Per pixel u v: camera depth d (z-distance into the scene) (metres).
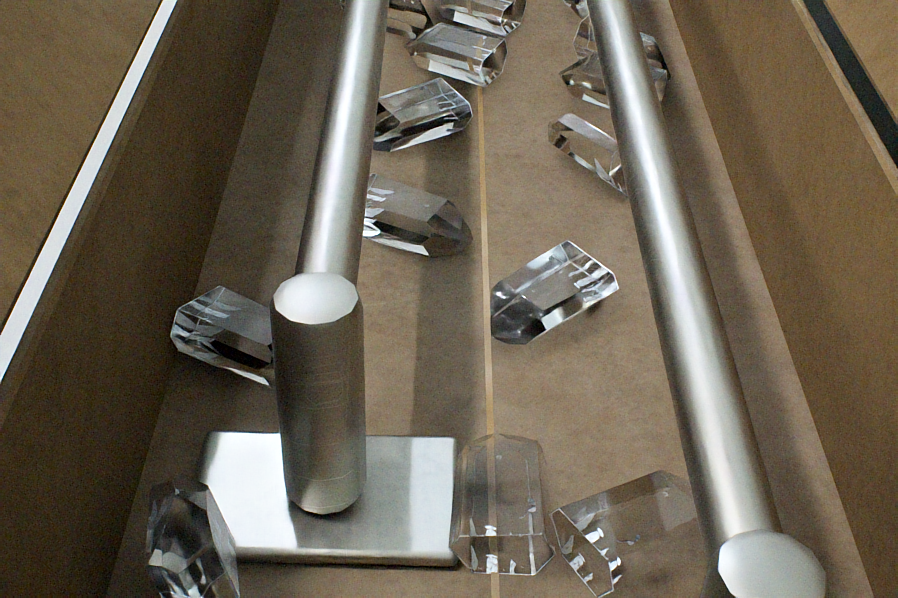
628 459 0.323
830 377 0.324
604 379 0.349
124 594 0.281
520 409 0.338
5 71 0.249
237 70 0.440
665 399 0.343
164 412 0.331
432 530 0.294
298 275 0.268
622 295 0.382
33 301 0.388
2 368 0.360
